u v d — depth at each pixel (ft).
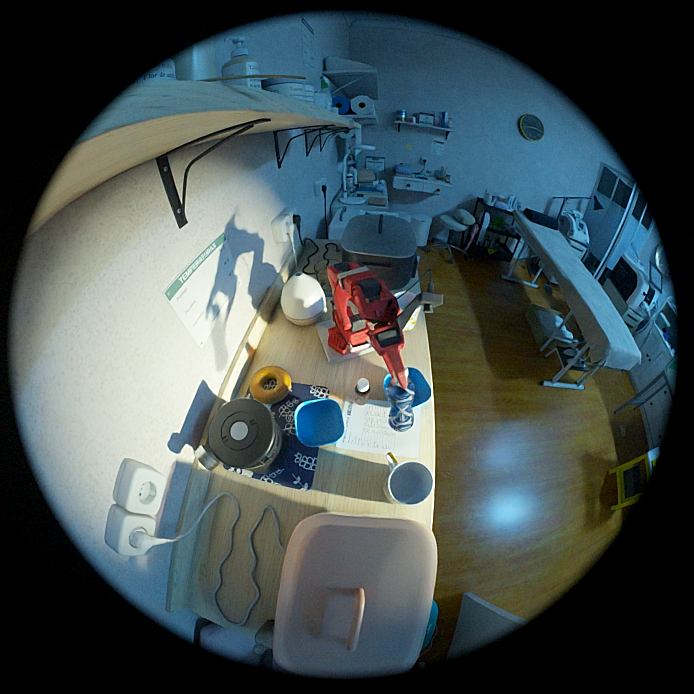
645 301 2.492
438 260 8.038
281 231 2.127
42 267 0.263
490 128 4.610
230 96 0.267
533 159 4.854
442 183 6.057
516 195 6.364
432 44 2.435
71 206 0.306
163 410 0.990
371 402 1.699
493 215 7.422
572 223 5.196
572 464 3.132
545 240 4.821
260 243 1.940
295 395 1.742
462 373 4.969
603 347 2.510
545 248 4.519
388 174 7.170
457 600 1.936
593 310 2.929
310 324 2.190
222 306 1.513
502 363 5.079
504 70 2.347
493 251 7.678
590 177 3.976
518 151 4.885
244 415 1.199
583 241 5.219
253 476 1.344
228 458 1.039
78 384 0.475
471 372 4.972
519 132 4.241
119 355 0.701
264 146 1.526
